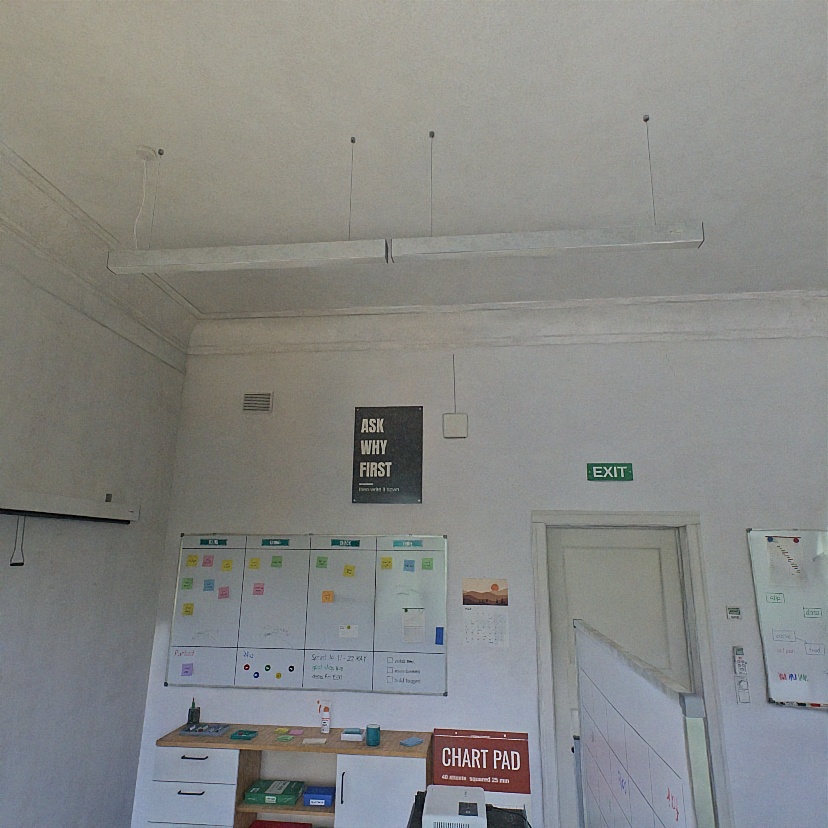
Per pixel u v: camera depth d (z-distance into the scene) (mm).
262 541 4122
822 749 3472
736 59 2130
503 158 2651
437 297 4081
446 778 3613
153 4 1946
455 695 3759
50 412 3123
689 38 2045
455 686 3771
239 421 4373
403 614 3898
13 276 2898
